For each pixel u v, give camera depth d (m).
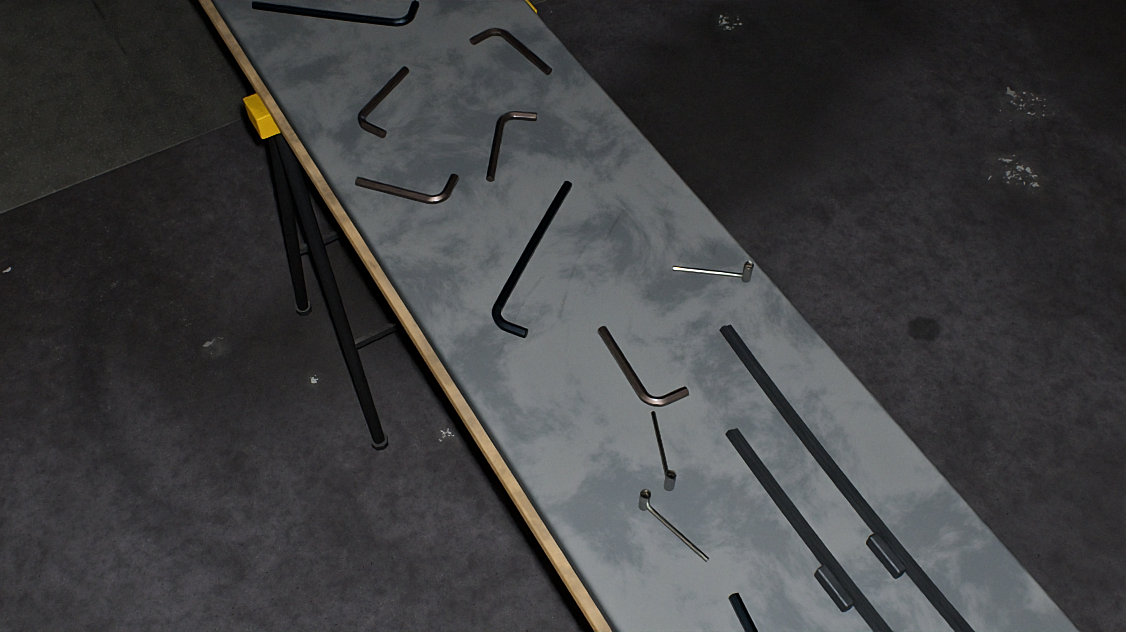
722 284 1.275
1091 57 2.589
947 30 2.639
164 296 2.175
